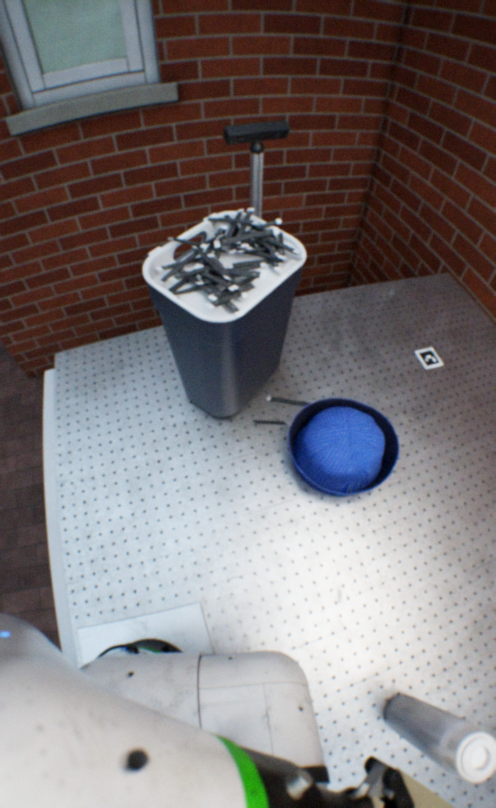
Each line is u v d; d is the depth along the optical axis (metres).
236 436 0.787
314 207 1.593
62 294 1.584
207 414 0.817
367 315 0.996
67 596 0.592
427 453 0.759
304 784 0.119
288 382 0.866
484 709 0.463
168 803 0.082
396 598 0.593
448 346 0.936
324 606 0.592
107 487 0.719
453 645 0.535
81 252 1.443
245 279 0.559
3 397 1.883
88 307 1.700
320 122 1.241
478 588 0.591
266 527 0.677
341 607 0.590
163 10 0.791
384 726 0.466
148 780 0.086
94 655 0.528
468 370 0.890
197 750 0.112
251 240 0.592
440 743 0.309
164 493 0.715
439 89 0.939
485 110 0.816
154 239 1.511
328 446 0.665
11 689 0.086
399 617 0.573
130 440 0.780
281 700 0.320
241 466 0.749
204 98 1.068
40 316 1.640
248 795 0.103
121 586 0.609
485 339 0.956
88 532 0.664
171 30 0.848
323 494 0.713
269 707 0.311
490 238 0.992
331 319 0.984
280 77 1.059
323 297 1.035
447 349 0.930
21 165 1.054
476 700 0.474
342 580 0.618
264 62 1.002
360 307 1.014
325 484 0.701
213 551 0.651
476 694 0.480
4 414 1.819
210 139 1.206
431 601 0.585
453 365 0.899
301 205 1.567
